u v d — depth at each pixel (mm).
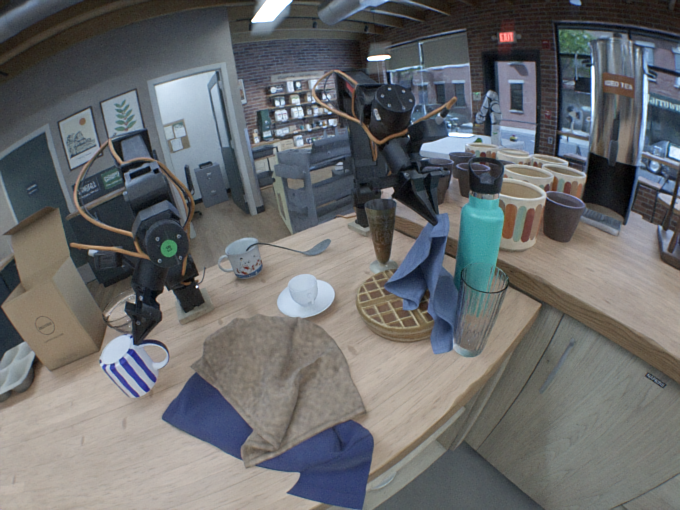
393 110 342
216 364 401
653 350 214
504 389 599
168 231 311
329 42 4949
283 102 4897
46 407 302
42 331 362
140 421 319
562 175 580
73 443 253
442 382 347
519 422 566
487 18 2701
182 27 2171
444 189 755
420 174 378
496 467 692
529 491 547
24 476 153
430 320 411
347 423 304
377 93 350
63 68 1547
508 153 857
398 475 766
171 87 3795
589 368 358
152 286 361
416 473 759
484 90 3475
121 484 218
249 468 268
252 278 662
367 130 422
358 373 388
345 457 251
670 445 148
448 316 386
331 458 250
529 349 500
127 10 1598
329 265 667
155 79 2302
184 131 4280
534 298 461
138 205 318
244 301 583
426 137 327
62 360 407
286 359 392
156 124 2547
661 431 179
